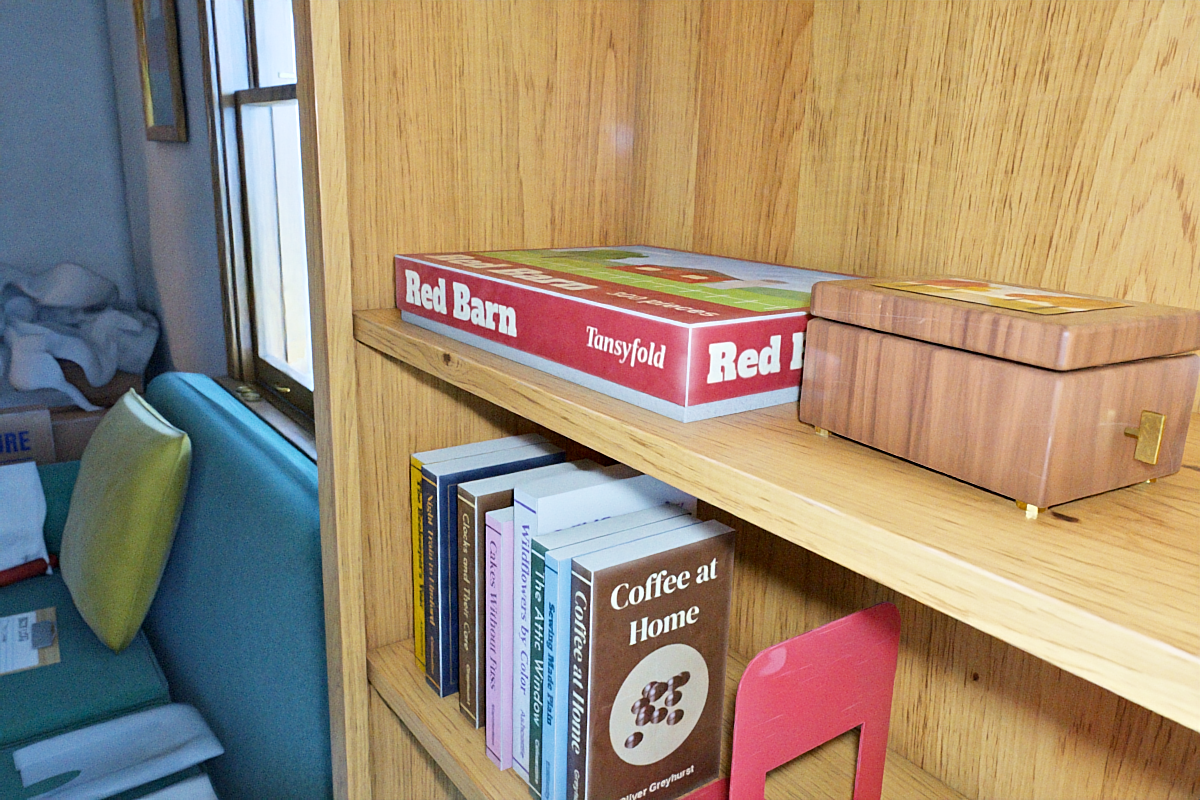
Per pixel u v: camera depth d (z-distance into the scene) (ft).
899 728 2.067
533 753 1.868
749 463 1.170
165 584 6.010
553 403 1.477
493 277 1.719
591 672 1.681
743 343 1.366
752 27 2.159
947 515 1.017
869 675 1.642
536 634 1.795
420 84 2.174
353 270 2.178
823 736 1.598
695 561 1.780
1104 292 1.584
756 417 1.381
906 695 2.039
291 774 4.011
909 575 0.950
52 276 9.135
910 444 1.151
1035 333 0.989
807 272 1.944
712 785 1.941
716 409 1.372
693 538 1.783
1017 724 1.826
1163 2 1.459
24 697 4.943
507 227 2.396
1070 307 1.087
